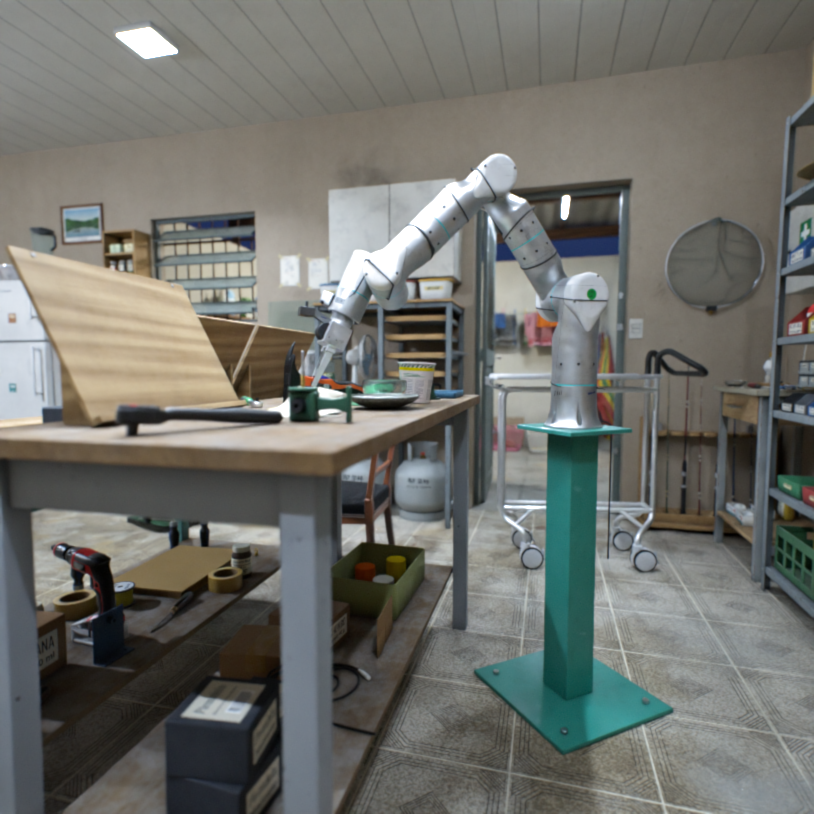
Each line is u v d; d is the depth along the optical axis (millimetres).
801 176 2096
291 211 3869
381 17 2718
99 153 4254
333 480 2073
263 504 701
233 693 932
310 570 676
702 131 3163
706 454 3280
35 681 864
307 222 3844
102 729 1450
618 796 1223
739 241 3093
